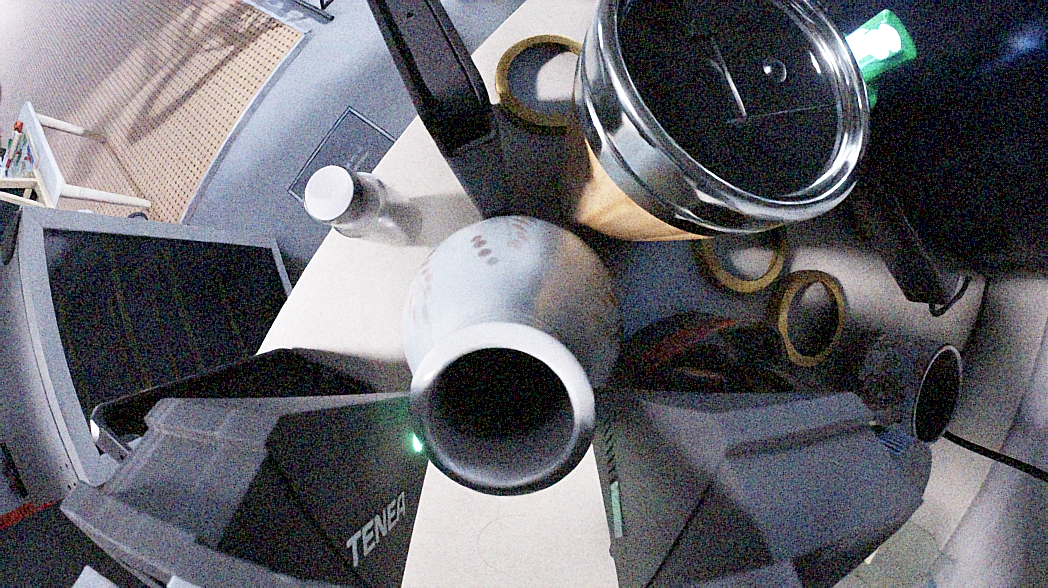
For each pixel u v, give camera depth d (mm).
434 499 258
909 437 60
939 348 162
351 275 248
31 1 1007
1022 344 175
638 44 78
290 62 1085
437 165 243
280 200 1119
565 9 233
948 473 206
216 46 1074
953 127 95
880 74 86
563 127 227
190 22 1064
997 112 67
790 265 243
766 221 73
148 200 1110
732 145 80
